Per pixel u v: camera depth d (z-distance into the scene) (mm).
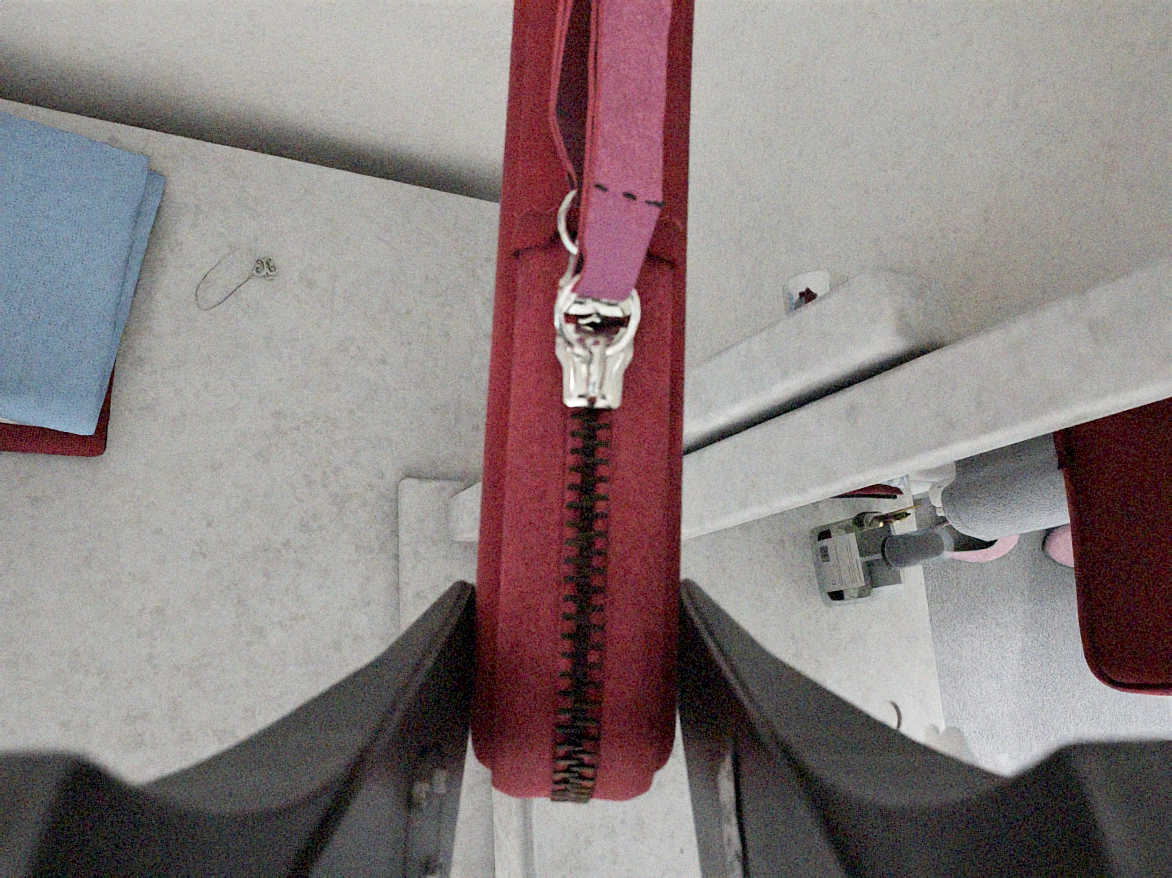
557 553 129
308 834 69
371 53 526
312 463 528
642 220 127
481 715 131
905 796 66
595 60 126
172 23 492
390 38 515
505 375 139
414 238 593
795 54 420
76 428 449
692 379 350
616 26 126
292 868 66
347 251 569
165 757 458
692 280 476
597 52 126
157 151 527
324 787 74
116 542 470
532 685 126
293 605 505
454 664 128
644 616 128
